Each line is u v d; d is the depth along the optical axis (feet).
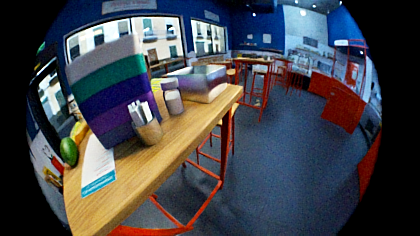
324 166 2.364
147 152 0.492
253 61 4.215
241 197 2.688
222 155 1.799
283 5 7.741
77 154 0.427
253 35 14.865
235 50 18.768
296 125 4.937
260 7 10.540
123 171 0.387
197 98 0.872
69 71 0.192
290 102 7.189
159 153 0.485
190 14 8.639
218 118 0.761
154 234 0.569
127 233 0.310
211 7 10.431
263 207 2.211
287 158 3.461
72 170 0.292
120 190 0.301
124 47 0.359
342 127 3.421
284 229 1.291
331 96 3.524
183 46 10.305
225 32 15.785
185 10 7.917
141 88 0.512
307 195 1.869
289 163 3.244
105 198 0.245
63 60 1.759
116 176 0.357
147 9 5.149
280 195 2.350
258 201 2.432
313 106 6.301
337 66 6.629
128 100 0.488
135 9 4.386
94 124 0.388
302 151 3.476
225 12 13.252
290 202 1.992
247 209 2.301
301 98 7.642
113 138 0.494
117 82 0.412
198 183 3.315
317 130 4.163
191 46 10.700
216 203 2.649
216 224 2.054
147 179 0.365
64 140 0.305
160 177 0.404
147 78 0.528
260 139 4.641
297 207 1.717
